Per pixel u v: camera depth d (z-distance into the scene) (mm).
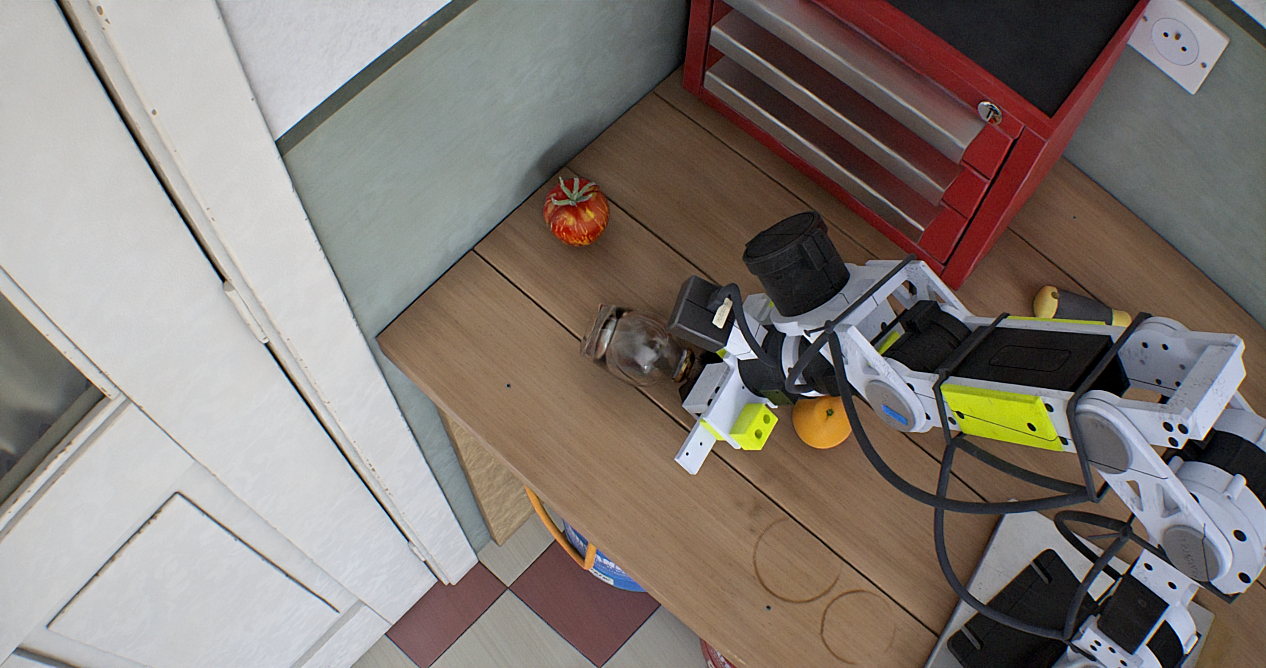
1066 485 539
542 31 817
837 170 906
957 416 610
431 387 916
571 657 1660
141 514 815
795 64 869
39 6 429
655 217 992
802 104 873
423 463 1214
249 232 666
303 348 823
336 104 671
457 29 724
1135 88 895
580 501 876
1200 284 976
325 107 664
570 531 1510
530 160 954
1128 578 557
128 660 983
